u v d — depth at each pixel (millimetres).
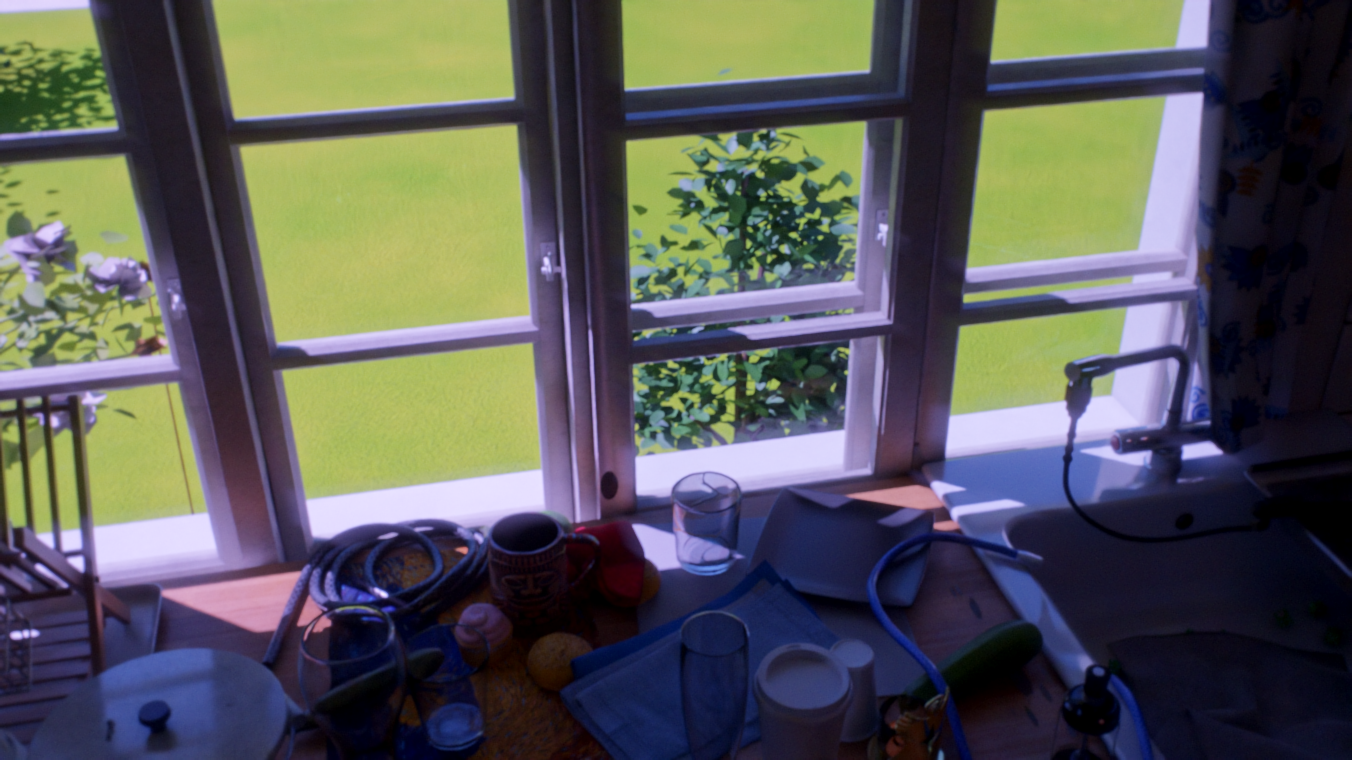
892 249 1621
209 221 1441
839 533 1662
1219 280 1644
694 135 1488
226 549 1713
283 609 1557
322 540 1752
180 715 1165
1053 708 1418
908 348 1694
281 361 1599
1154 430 1740
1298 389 1935
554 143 1518
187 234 1440
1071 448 1611
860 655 1354
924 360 1709
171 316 1539
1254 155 1560
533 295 1635
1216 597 1810
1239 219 1599
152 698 1184
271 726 1157
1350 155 1747
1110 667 1683
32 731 1325
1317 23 1540
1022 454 1805
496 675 1461
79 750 1132
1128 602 1789
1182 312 1782
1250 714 1607
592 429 1684
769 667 1258
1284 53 1504
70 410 1370
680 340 1622
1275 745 1561
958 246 1634
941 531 1684
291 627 1531
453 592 1553
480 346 1650
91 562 1350
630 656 1462
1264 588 1824
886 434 1756
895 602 1535
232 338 1513
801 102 1507
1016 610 1542
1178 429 1742
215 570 1726
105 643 1503
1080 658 1462
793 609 1526
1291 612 1794
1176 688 1655
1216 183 1579
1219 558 1794
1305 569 1838
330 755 1362
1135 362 1607
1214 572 1804
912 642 1503
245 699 1184
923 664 1409
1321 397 1954
